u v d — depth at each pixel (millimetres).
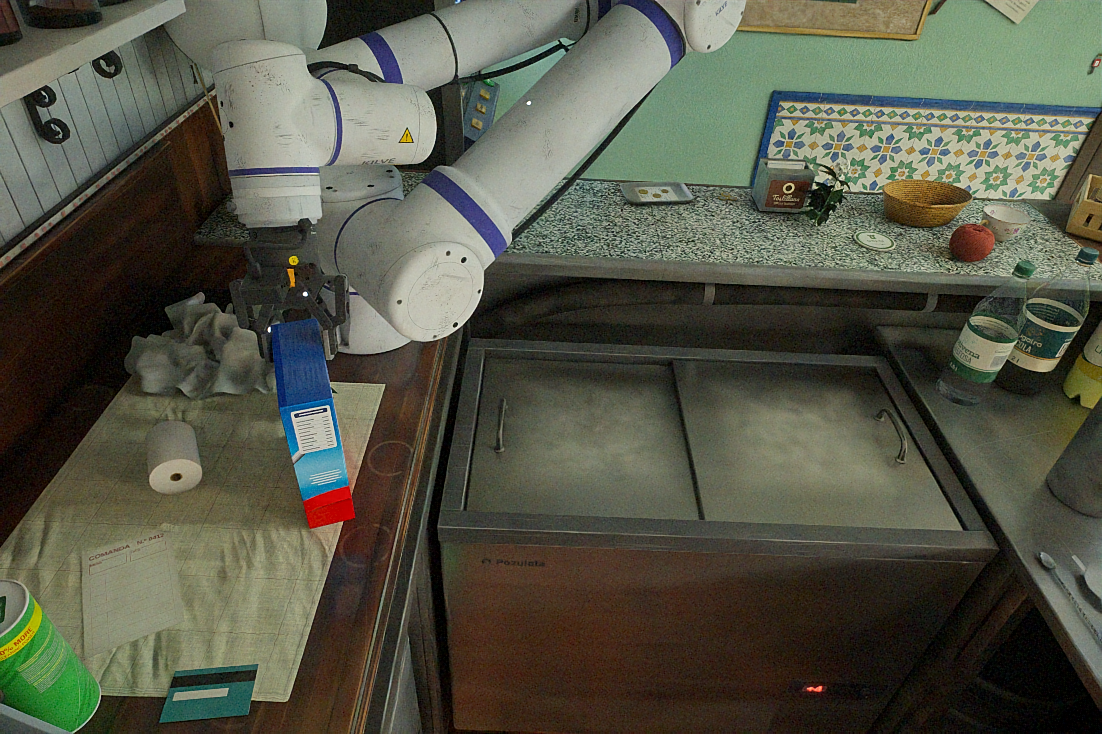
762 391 1503
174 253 1372
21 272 953
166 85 1353
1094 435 1181
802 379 1543
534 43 1099
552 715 1576
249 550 870
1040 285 1497
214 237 1472
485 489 1271
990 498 1255
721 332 1703
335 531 898
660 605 1306
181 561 853
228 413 1061
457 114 2063
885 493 1287
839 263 1512
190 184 1462
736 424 1417
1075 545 1180
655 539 1186
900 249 1577
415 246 946
